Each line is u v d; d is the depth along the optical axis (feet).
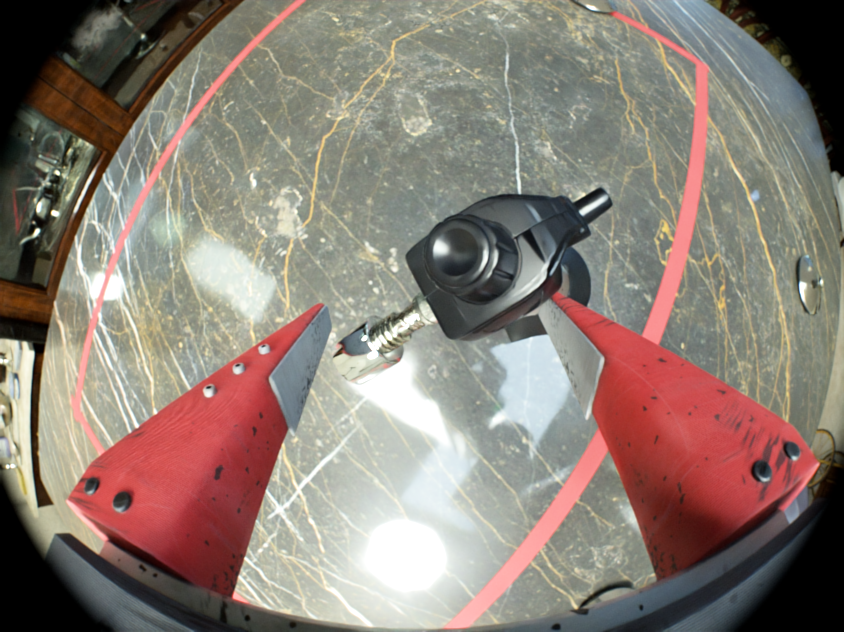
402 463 0.945
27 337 1.399
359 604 0.886
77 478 1.114
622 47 1.046
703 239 0.911
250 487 0.192
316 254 1.059
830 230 0.777
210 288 1.097
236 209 1.127
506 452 0.915
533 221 0.273
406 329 0.360
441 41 1.134
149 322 1.124
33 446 1.673
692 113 0.969
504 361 0.951
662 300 0.910
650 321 0.908
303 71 1.194
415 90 1.105
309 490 0.964
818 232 0.800
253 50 1.279
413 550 0.901
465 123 1.062
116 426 1.096
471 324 0.294
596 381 0.243
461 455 0.929
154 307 1.128
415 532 0.910
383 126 1.096
